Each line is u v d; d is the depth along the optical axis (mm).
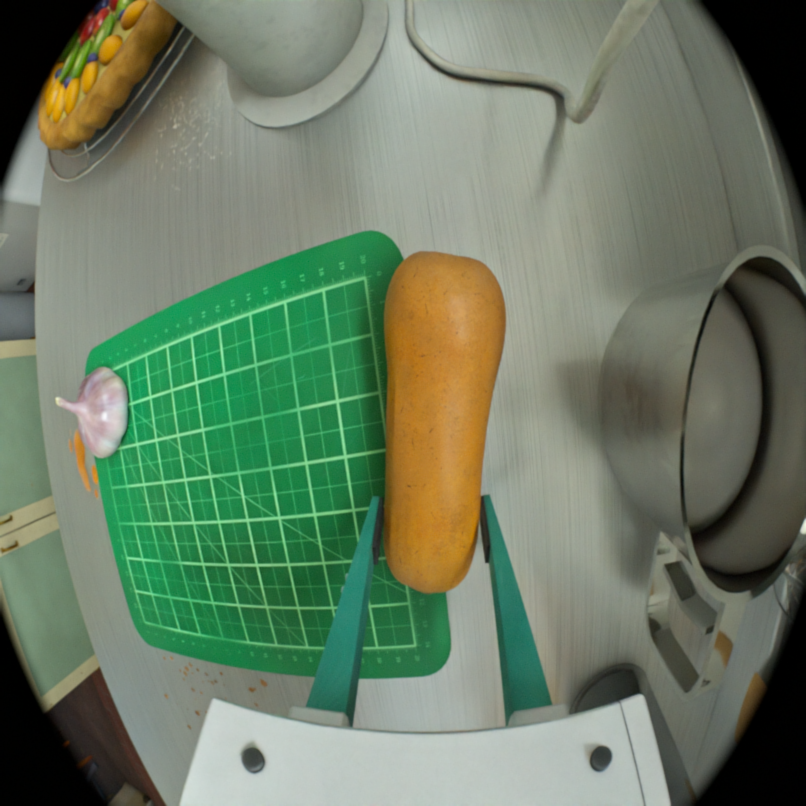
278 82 199
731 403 143
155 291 253
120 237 257
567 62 193
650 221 193
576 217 202
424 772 73
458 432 174
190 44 234
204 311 242
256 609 254
